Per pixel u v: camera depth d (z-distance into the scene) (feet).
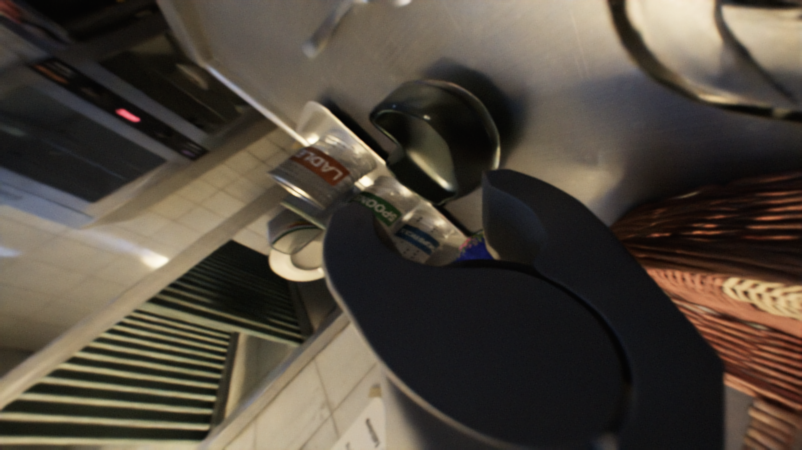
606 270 0.184
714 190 0.398
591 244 0.204
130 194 3.608
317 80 0.816
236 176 5.542
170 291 1.665
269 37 0.741
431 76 0.546
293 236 1.930
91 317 1.232
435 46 0.475
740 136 0.348
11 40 3.728
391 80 0.626
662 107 0.366
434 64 0.513
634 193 0.538
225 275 2.434
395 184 1.237
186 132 3.810
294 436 1.490
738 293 0.513
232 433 1.702
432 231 1.494
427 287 0.206
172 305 1.537
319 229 2.064
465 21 0.405
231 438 1.704
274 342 2.520
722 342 0.649
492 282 0.196
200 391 2.086
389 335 0.180
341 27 0.557
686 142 0.392
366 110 0.822
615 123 0.424
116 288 4.835
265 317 2.087
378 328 0.186
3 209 3.967
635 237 0.422
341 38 0.587
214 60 1.103
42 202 3.194
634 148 0.446
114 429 1.515
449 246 2.028
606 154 0.488
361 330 0.188
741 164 0.379
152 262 5.049
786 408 0.547
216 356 2.591
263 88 1.128
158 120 3.623
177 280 1.847
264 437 1.613
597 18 0.317
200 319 1.595
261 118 4.293
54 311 4.458
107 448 2.729
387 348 0.173
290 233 1.932
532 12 0.347
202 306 1.713
